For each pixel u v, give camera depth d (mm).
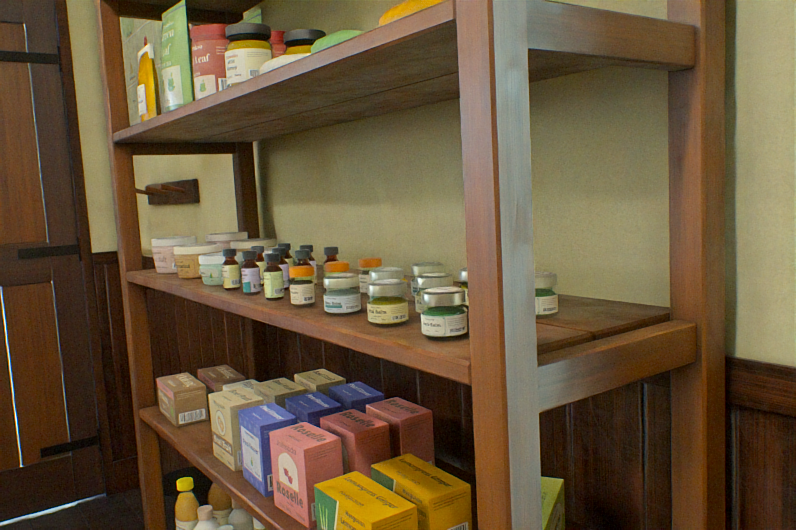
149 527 1516
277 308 879
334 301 793
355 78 770
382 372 1293
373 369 1313
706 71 656
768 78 668
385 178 1220
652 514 826
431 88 880
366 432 962
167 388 1382
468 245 540
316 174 1423
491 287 524
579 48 563
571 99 865
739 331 719
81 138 2756
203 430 1325
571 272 895
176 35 1164
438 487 854
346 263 904
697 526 710
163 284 1237
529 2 527
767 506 710
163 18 1225
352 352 1372
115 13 1412
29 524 2672
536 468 551
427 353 606
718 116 673
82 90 2748
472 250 537
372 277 839
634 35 603
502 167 510
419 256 1162
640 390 823
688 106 670
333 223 1387
